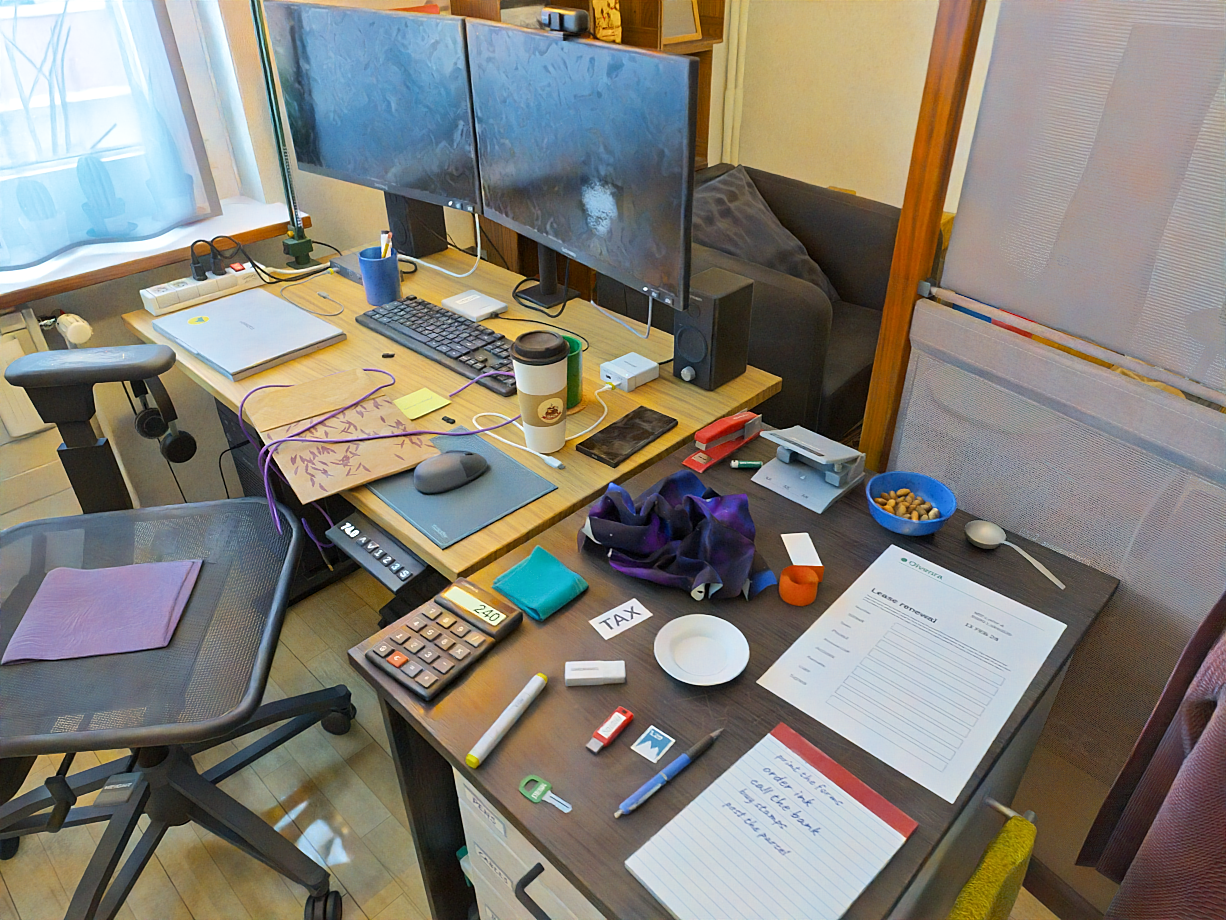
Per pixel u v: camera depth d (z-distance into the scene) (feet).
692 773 2.571
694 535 3.332
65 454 4.616
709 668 2.898
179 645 4.015
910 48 8.247
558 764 2.603
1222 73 2.558
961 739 2.661
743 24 9.185
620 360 4.659
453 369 4.730
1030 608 3.143
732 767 2.556
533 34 3.986
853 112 8.921
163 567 4.270
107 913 4.327
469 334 5.035
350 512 5.785
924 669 2.902
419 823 3.605
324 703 5.350
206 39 5.956
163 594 4.107
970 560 3.376
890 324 3.848
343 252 6.387
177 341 4.985
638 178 3.736
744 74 9.654
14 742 3.383
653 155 3.603
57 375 4.275
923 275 3.669
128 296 5.916
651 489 3.657
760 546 3.462
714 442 3.938
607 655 2.974
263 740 5.193
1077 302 3.148
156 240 5.731
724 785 2.505
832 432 6.940
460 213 7.663
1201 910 2.601
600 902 2.255
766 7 9.134
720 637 2.998
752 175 8.237
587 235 4.204
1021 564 3.353
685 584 3.191
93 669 3.739
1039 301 3.275
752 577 3.276
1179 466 3.039
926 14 8.018
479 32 4.346
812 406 6.489
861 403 7.208
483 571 3.351
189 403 6.527
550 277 5.526
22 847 4.990
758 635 3.047
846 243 7.854
